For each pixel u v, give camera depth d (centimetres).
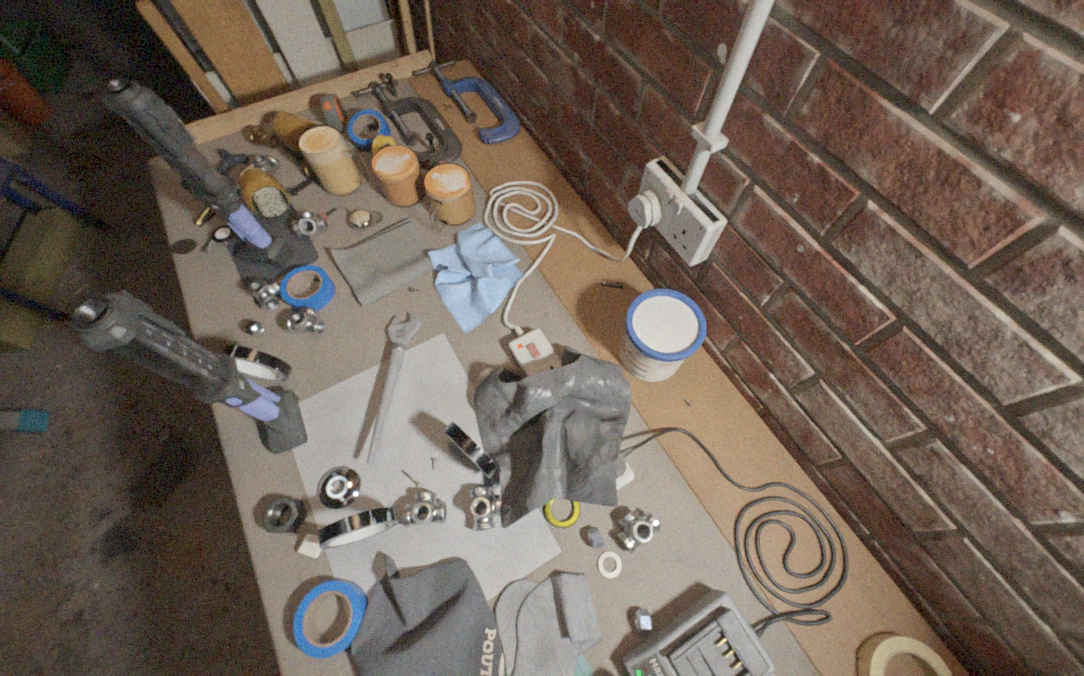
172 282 194.0
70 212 210.5
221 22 107.1
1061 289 32.4
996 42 29.7
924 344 43.5
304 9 113.4
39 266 185.1
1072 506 38.4
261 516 65.1
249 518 64.9
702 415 73.3
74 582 142.6
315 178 93.6
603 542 62.4
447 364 76.4
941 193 36.3
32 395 170.1
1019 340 36.1
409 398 73.6
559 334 79.5
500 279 81.6
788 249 52.5
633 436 71.4
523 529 64.9
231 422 71.3
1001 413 40.3
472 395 74.0
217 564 145.6
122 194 216.1
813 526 65.4
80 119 239.3
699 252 62.8
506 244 88.3
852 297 47.9
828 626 60.3
